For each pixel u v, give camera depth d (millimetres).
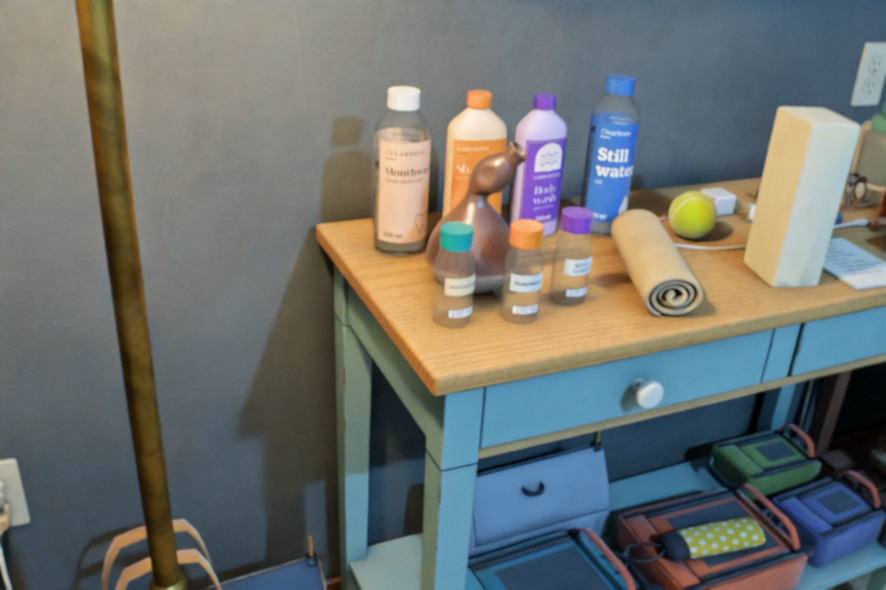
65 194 1024
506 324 927
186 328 1167
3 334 1066
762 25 1344
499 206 1096
